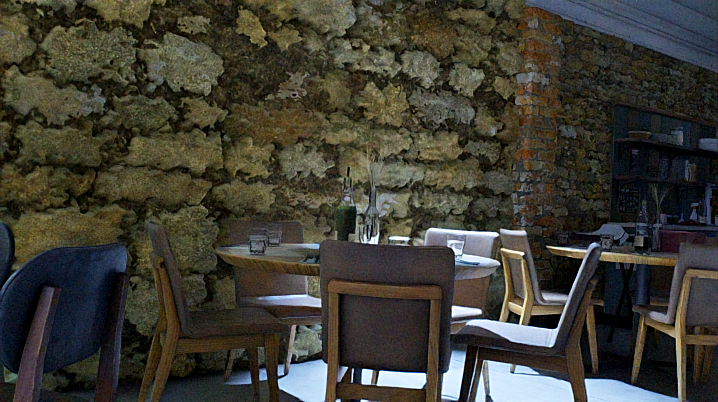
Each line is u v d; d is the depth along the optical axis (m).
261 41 3.979
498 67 5.336
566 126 5.878
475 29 5.168
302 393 3.570
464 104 5.071
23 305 1.382
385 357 2.346
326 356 2.391
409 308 2.287
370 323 2.320
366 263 2.261
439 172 4.921
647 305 4.043
